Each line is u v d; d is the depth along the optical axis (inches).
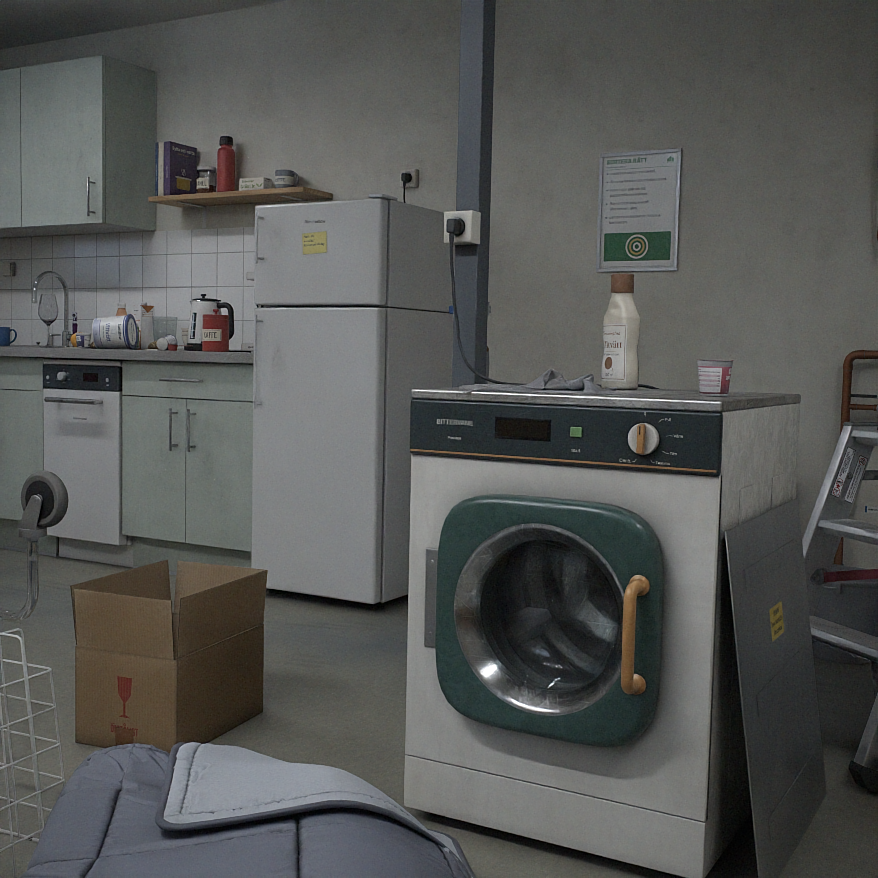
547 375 87.66
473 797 83.19
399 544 158.01
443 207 173.23
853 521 107.69
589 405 76.81
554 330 165.21
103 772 70.46
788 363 148.90
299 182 186.35
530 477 79.45
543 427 78.33
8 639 136.53
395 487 156.17
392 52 176.19
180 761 65.92
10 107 200.61
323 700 115.40
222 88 193.24
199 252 197.38
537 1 163.67
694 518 73.75
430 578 83.80
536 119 164.77
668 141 155.23
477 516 79.49
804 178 146.59
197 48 195.48
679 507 74.21
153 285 203.13
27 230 206.59
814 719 91.40
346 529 154.45
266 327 159.34
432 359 163.20
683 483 73.98
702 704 74.17
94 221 191.97
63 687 117.76
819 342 146.80
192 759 66.60
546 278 165.38
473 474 81.69
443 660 81.53
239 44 190.92
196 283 198.11
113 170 192.58
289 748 101.17
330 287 153.54
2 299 223.08
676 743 75.21
